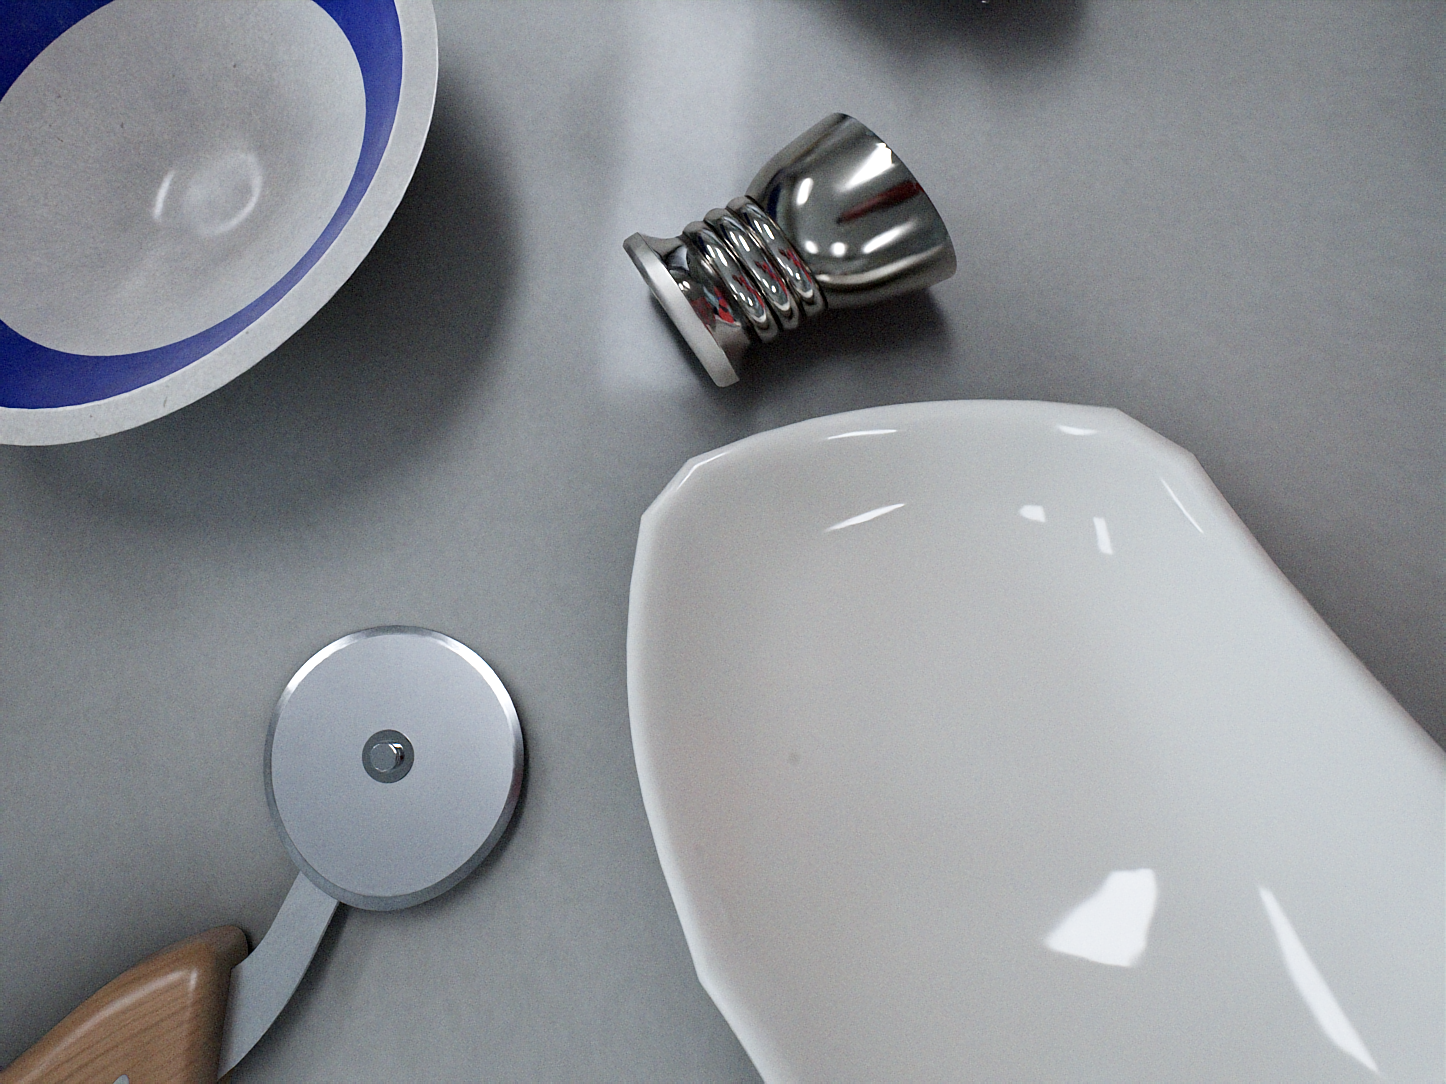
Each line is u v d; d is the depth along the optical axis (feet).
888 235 0.679
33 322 0.850
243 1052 0.672
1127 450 0.625
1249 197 0.767
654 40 0.974
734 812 0.629
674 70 0.954
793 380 0.801
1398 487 0.671
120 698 0.827
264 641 0.818
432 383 0.880
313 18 0.914
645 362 0.839
